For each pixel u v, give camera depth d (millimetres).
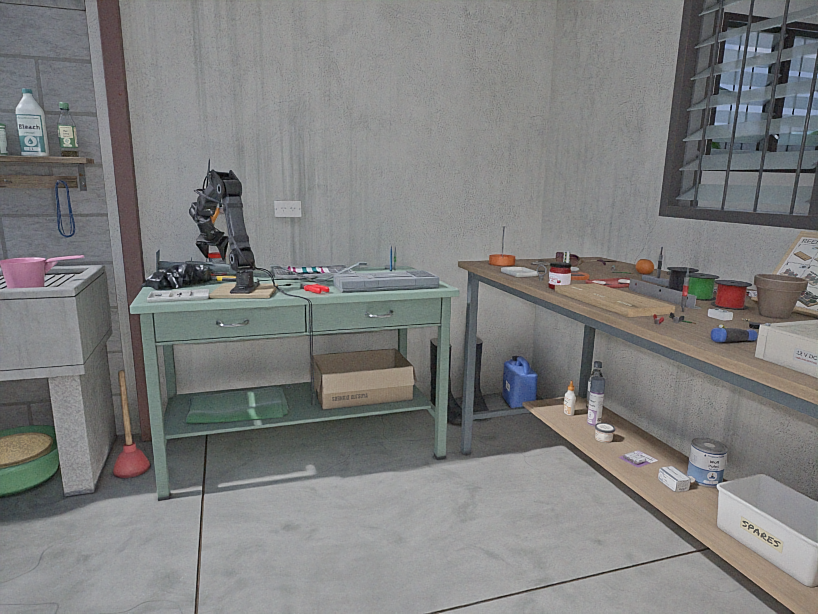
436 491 2152
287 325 2065
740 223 1843
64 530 1883
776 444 1764
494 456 2432
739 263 1854
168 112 2337
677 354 1245
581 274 1930
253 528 1909
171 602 1572
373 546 1825
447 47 2632
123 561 1736
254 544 1826
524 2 2697
